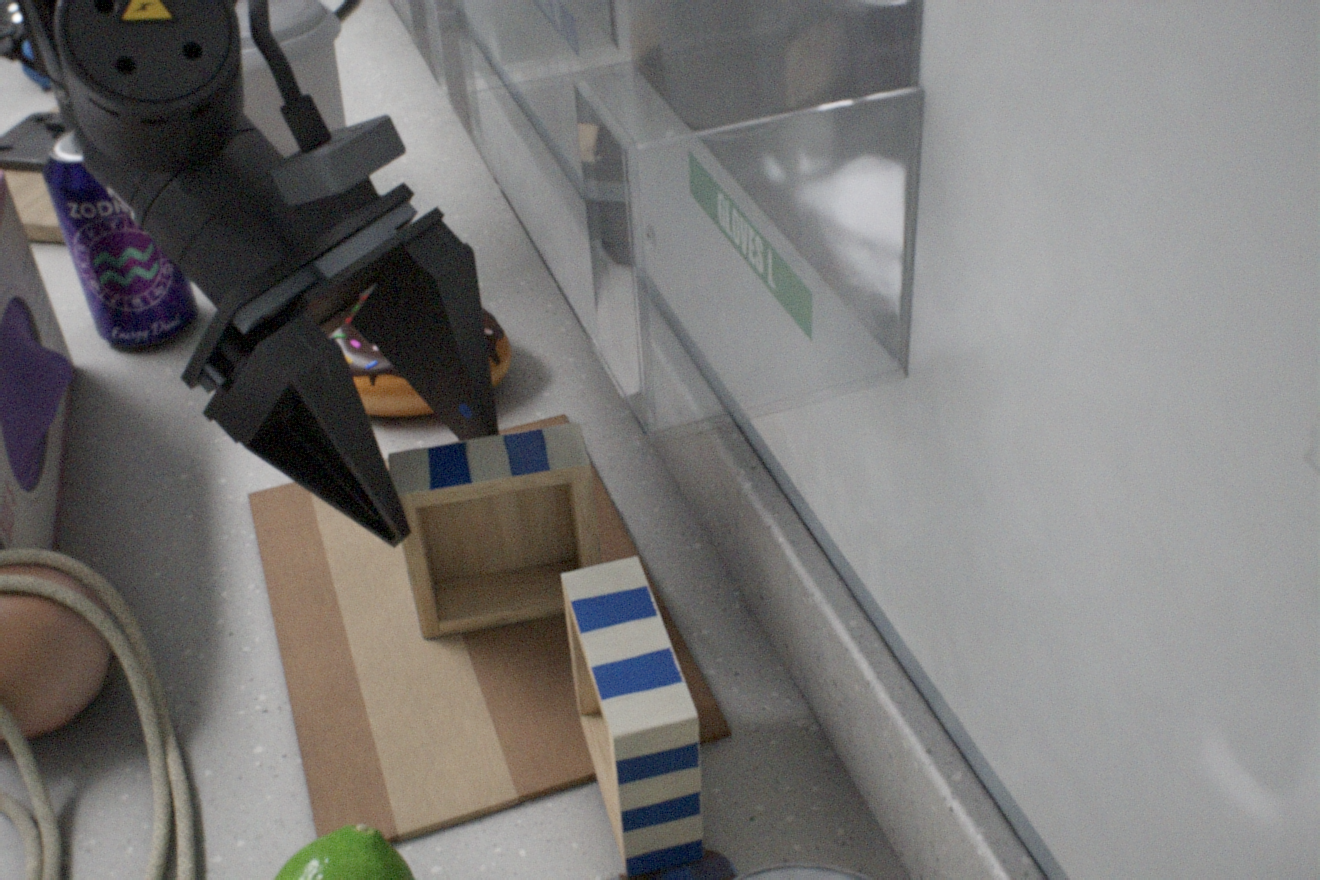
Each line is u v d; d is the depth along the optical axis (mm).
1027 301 352
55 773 595
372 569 678
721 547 667
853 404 477
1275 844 309
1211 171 274
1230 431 288
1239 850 323
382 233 577
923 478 438
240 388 557
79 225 792
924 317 409
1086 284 325
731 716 600
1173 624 326
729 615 647
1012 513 388
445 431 768
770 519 591
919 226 398
